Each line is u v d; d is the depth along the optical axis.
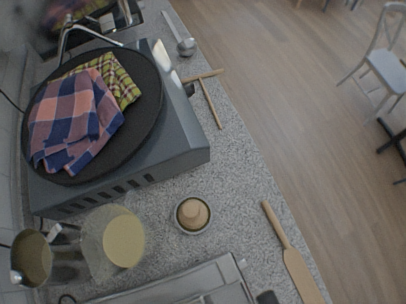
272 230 0.469
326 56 1.916
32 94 0.492
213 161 0.537
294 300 0.405
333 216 1.327
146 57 0.479
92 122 0.368
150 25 0.762
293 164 1.480
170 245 0.461
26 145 0.398
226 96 0.613
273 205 0.491
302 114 1.642
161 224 0.479
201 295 0.310
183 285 0.353
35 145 0.365
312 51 1.939
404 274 1.116
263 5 2.267
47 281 0.281
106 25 0.517
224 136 0.563
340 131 1.579
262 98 1.703
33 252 0.354
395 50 2.033
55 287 0.413
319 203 1.366
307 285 0.413
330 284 1.153
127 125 0.408
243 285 0.342
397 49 2.046
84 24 0.494
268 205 0.476
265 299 0.237
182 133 0.430
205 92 0.607
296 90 1.736
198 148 0.427
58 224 0.331
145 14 0.797
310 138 1.558
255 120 1.623
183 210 0.407
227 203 0.496
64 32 0.452
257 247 0.455
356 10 2.347
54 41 0.489
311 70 1.832
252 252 0.451
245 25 2.092
